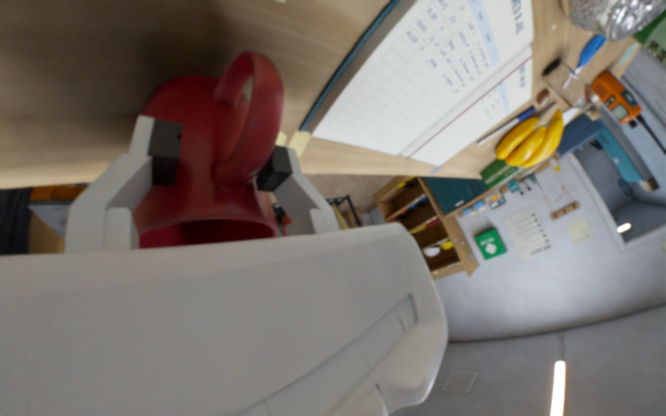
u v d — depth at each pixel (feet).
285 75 0.387
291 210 0.298
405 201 10.739
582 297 4.495
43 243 1.491
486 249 7.175
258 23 0.266
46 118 0.167
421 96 0.549
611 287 3.768
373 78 0.434
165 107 0.237
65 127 0.204
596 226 4.271
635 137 4.067
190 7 0.193
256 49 0.308
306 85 0.433
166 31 0.203
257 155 0.213
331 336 0.167
